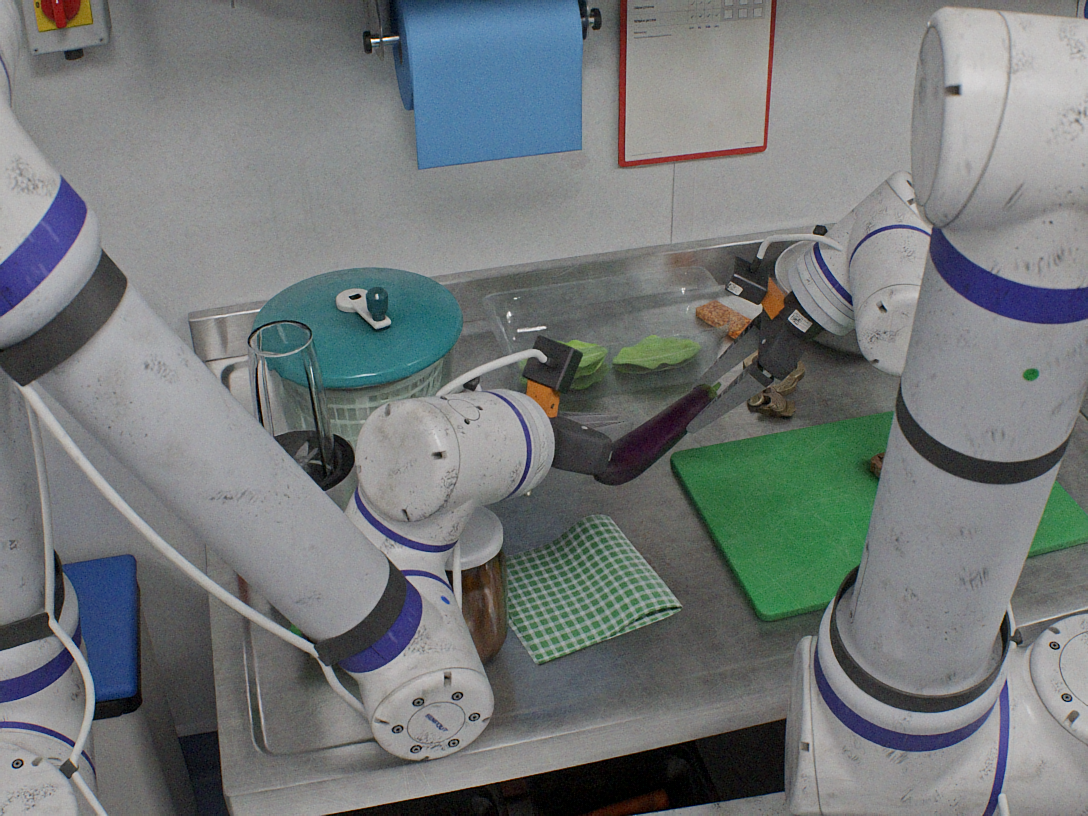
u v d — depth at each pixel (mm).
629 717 1230
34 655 992
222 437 815
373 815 1795
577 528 1439
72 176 1598
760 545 1429
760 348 1374
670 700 1247
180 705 2159
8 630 972
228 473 823
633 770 1877
